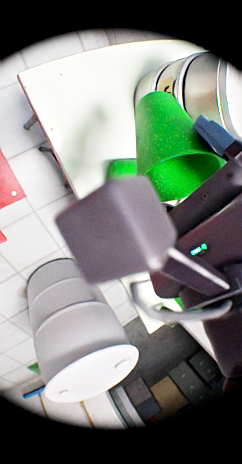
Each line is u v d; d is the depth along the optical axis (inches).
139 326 84.96
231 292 3.10
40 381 65.27
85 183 13.56
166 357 125.65
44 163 37.83
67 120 11.21
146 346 99.48
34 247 44.66
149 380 135.57
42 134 35.26
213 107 7.59
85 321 31.21
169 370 147.89
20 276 46.10
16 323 51.66
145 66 11.71
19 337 54.47
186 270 2.49
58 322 31.34
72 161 12.48
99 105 11.65
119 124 12.82
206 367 140.77
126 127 13.15
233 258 3.41
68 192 42.86
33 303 38.66
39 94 9.85
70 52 30.44
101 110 11.86
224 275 3.27
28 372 64.03
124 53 10.72
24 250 43.77
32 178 37.98
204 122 4.65
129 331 82.80
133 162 12.73
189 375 139.94
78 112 11.28
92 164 13.20
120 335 31.90
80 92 10.79
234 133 8.00
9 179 35.52
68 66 9.79
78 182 13.29
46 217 42.94
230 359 3.09
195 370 147.62
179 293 4.36
